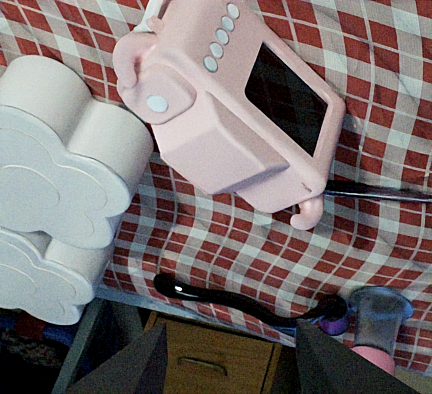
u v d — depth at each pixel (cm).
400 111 38.6
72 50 41.8
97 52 41.4
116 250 57.1
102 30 40.0
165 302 61.0
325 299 53.0
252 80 34.9
